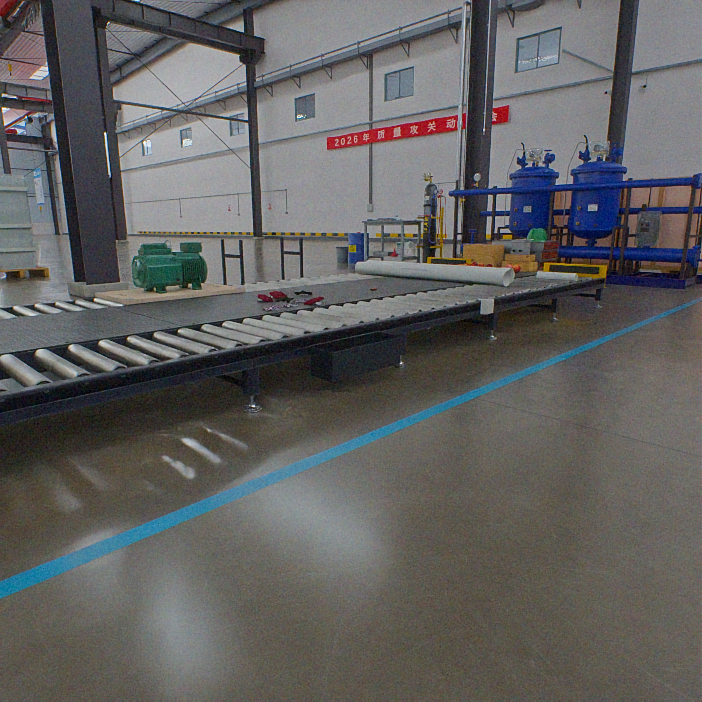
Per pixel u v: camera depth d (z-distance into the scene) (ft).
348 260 35.088
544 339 10.706
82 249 17.088
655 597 3.279
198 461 5.233
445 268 13.439
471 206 34.125
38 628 3.048
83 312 8.920
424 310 9.310
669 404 6.805
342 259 33.274
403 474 4.940
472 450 5.457
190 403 6.949
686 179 18.145
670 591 3.331
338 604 3.244
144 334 7.184
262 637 2.984
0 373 6.029
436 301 10.039
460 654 2.857
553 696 2.593
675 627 3.030
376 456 5.329
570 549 3.778
